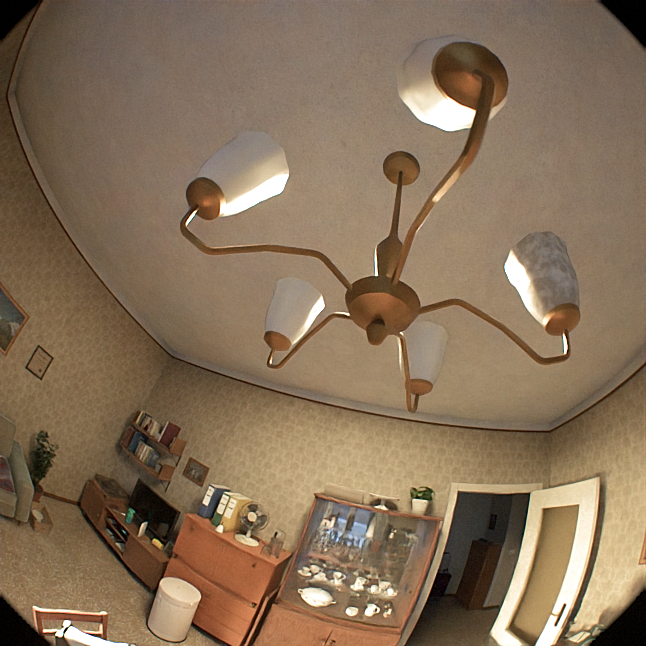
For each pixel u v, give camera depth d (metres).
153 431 2.234
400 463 1.874
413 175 0.637
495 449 1.701
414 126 0.537
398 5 0.232
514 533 1.897
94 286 1.938
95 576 0.557
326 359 1.825
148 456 2.036
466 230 0.740
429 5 0.203
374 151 0.644
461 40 0.076
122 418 2.342
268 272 1.260
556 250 0.235
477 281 0.883
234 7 0.278
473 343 1.177
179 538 1.248
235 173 0.260
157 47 0.371
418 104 0.175
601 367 0.869
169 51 0.399
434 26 0.258
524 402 1.477
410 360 0.480
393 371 1.668
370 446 2.038
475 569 1.856
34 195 0.973
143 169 0.890
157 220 1.171
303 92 0.537
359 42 0.367
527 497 2.203
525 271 0.272
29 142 0.650
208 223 1.096
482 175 0.569
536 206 0.547
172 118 0.656
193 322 2.123
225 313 1.767
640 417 0.472
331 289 1.217
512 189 0.552
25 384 1.104
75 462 1.537
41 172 0.951
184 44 0.384
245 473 2.025
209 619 0.714
